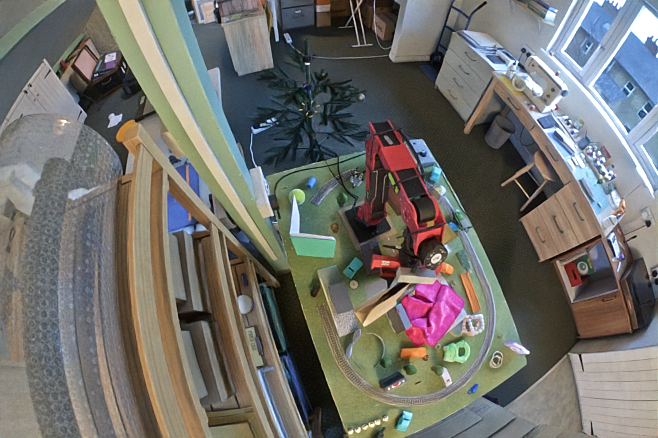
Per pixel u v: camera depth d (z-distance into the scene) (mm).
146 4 202
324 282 911
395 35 2422
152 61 270
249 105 2300
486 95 1777
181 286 491
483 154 2132
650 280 891
